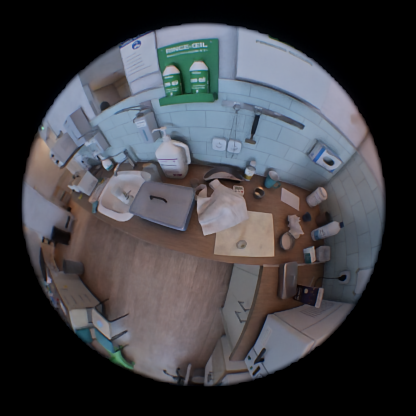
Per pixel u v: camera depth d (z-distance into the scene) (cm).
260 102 28.2
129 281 107.9
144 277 113.1
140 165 79.9
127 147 66.9
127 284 105.2
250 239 50.1
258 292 37.4
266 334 18.8
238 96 28.9
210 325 80.8
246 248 48.2
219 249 48.9
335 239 32.7
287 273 35.7
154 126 46.3
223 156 64.1
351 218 21.6
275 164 56.8
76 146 46.1
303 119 24.9
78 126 28.4
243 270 76.9
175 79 21.1
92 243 130.2
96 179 73.2
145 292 102.6
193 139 56.6
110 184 74.2
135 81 21.8
